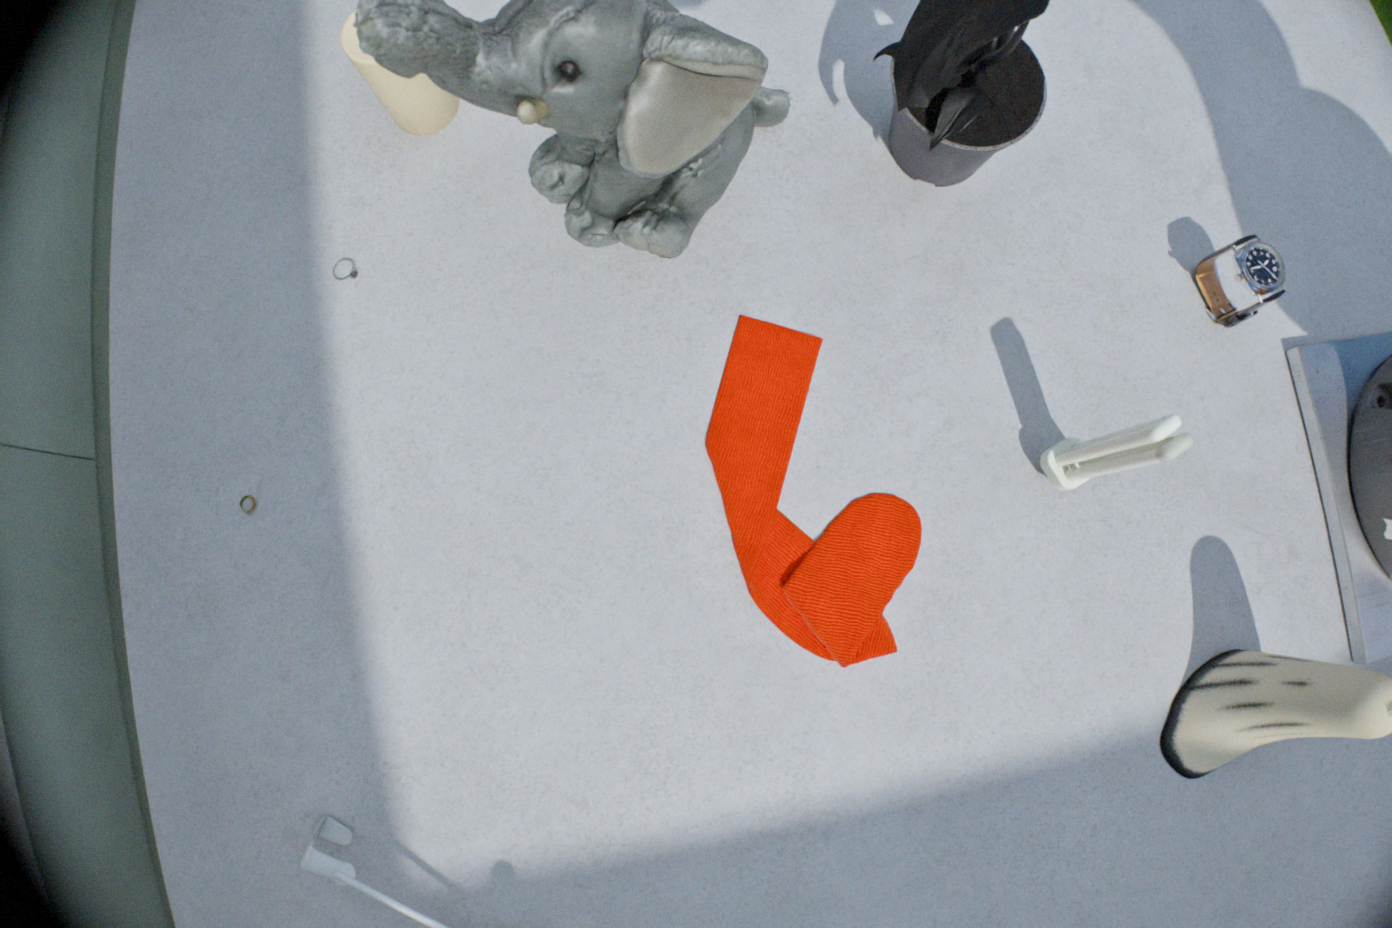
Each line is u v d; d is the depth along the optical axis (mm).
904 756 531
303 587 536
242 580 535
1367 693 405
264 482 545
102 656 648
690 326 569
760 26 605
